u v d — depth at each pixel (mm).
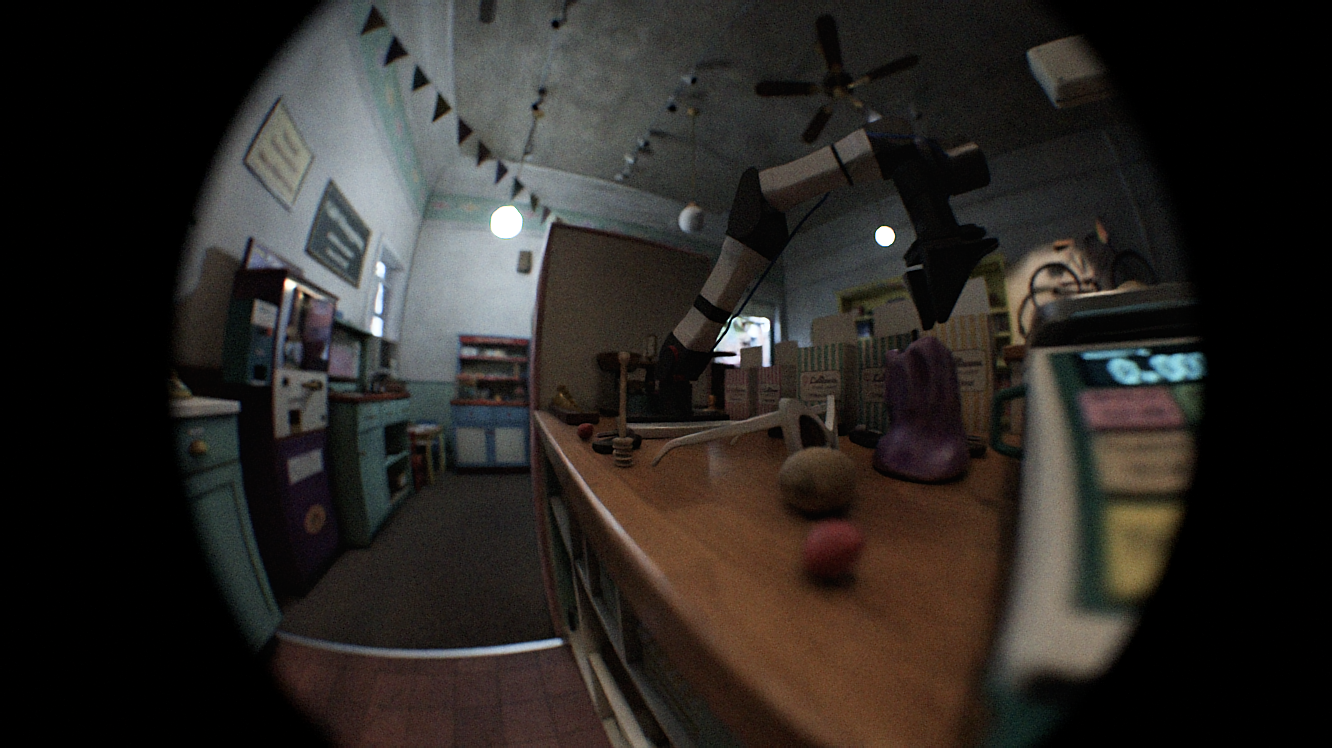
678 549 126
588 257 1021
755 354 756
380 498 1261
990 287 2693
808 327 5535
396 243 2229
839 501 146
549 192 3636
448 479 2446
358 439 1083
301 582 458
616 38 1617
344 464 1003
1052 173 1639
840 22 1295
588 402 1003
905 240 3774
